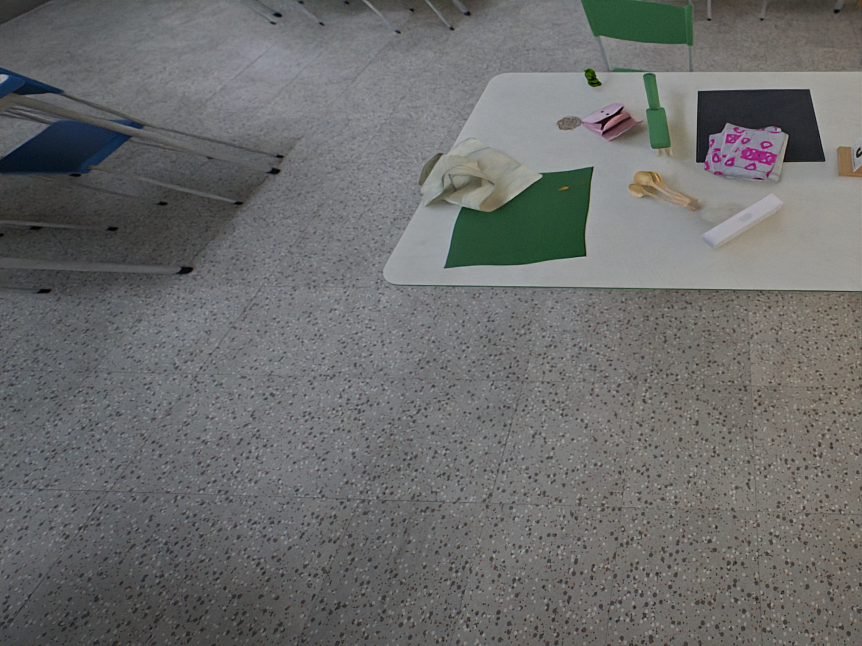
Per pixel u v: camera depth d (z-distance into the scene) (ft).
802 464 2.893
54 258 4.083
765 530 2.675
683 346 3.418
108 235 4.242
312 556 2.642
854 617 2.421
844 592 2.488
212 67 6.092
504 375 3.306
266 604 2.508
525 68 5.910
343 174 4.703
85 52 6.421
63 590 2.567
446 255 1.894
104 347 3.516
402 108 5.411
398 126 5.193
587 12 3.294
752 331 3.484
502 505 2.785
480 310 3.651
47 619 2.488
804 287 1.758
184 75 5.980
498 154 2.225
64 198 4.567
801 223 1.962
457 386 3.262
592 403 3.165
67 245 4.176
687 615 2.441
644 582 2.534
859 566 2.558
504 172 2.188
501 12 6.921
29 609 2.517
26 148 3.502
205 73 6.000
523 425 3.081
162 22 6.953
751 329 3.495
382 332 3.546
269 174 4.727
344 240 4.143
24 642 2.429
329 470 2.930
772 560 2.584
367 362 3.392
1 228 4.327
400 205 4.406
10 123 5.390
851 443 2.965
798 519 2.706
